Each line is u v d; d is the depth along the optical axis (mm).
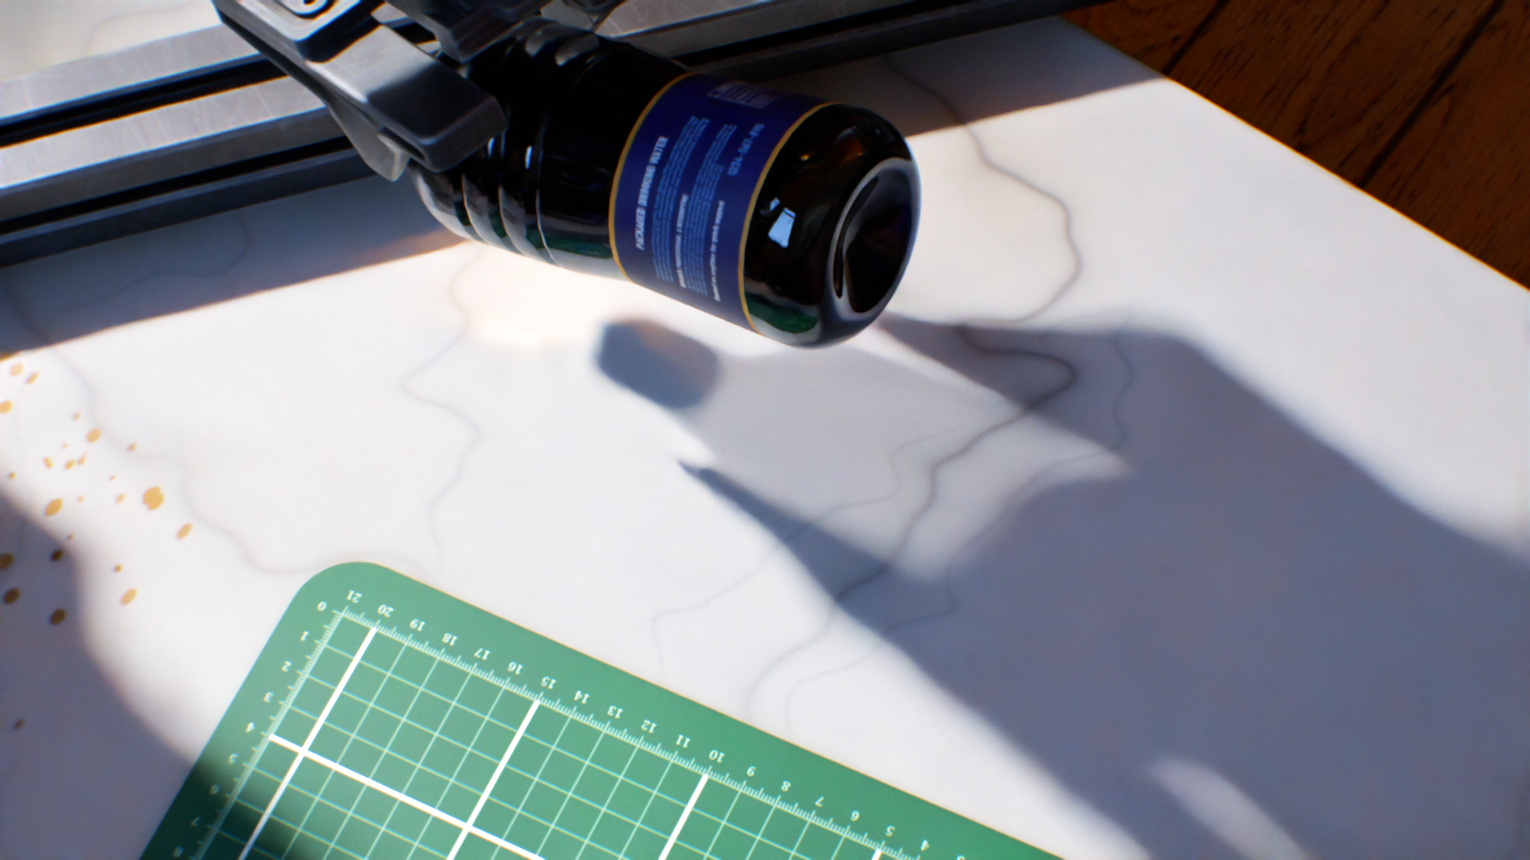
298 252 897
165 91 883
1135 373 869
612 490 857
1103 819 807
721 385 871
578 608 841
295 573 848
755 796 811
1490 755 811
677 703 824
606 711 824
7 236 884
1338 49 1819
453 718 824
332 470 863
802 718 823
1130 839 804
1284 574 838
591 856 805
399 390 874
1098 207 895
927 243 891
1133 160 902
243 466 864
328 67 720
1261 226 890
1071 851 803
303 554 851
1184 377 868
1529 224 1759
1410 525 844
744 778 814
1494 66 1811
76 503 861
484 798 813
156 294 892
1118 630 832
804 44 906
